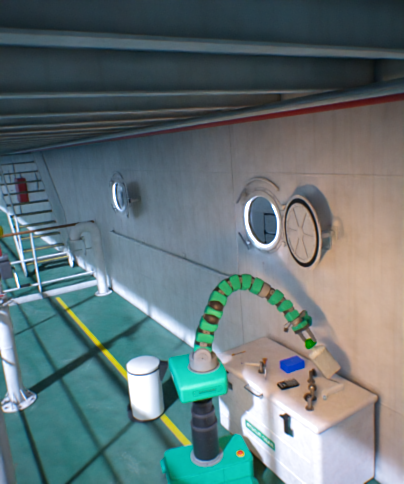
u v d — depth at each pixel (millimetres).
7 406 3721
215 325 2411
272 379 2712
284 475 2568
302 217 2601
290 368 2765
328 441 2300
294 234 2732
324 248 2434
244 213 3299
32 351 4766
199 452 2539
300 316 2534
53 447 3170
